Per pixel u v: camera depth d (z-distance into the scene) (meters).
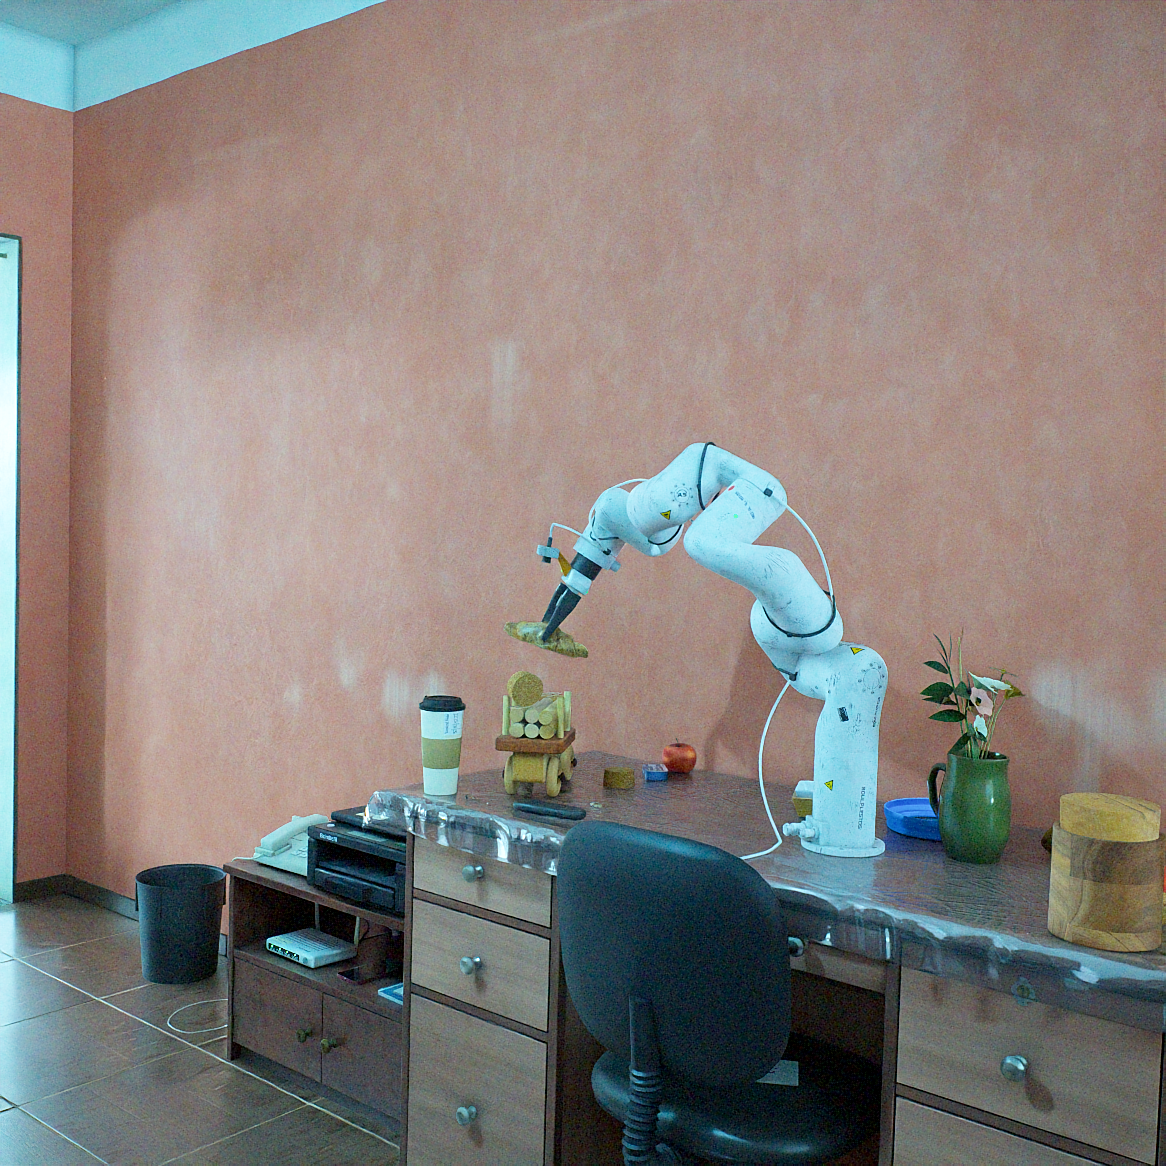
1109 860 1.505
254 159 3.507
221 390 3.625
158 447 3.834
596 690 2.770
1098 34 2.073
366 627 3.247
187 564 3.749
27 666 4.093
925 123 2.265
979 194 2.205
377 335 3.200
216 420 3.643
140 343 3.886
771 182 2.468
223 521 3.631
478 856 2.197
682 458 1.970
